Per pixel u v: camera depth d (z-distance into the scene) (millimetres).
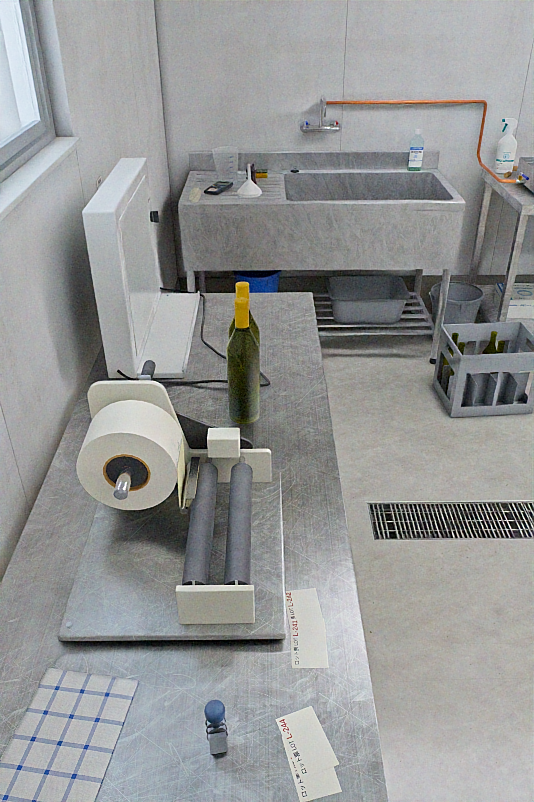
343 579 1193
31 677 1032
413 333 3507
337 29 3276
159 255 3310
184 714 980
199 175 3526
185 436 1332
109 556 1213
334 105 3467
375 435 3034
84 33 1955
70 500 1374
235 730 958
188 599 1053
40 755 927
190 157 3539
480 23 3266
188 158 3608
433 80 3404
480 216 3677
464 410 3126
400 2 3215
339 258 3235
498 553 2422
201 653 1066
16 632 1102
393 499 2670
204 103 3458
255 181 3355
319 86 3417
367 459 2887
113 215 1536
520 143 3576
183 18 3246
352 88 3423
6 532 1339
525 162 3240
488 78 3401
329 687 1015
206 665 1048
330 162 3558
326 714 978
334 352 3686
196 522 1163
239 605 1062
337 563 1225
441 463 2860
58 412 1681
